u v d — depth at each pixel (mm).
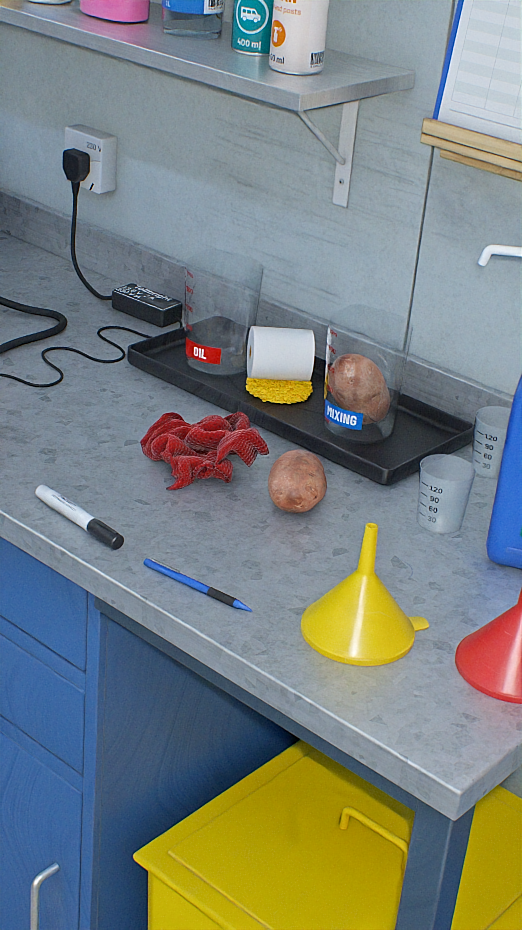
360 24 1750
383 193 1807
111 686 1618
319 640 1362
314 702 1294
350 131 1807
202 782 1855
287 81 1616
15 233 2323
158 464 1674
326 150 1848
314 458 1615
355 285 1887
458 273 1767
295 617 1413
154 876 1716
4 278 2161
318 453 1724
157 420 1776
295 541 1543
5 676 1729
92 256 2209
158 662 1672
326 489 1600
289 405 1839
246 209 1978
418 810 1264
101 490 1607
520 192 1670
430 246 1783
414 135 1747
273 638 1378
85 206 2210
